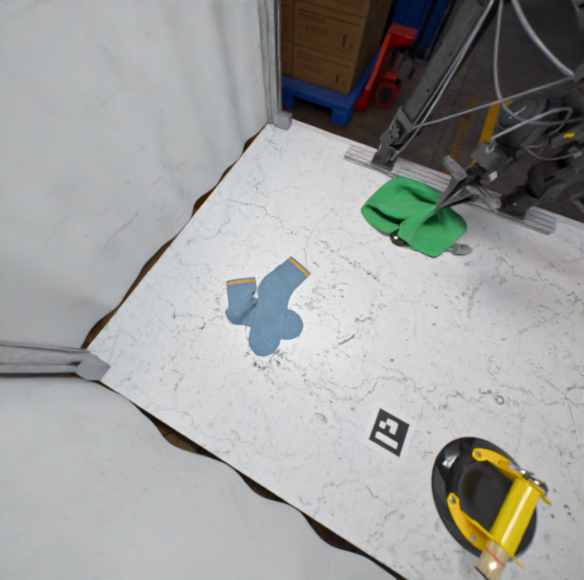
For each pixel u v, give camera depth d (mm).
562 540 406
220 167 669
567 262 596
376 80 1821
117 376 494
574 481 436
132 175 435
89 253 437
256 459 444
